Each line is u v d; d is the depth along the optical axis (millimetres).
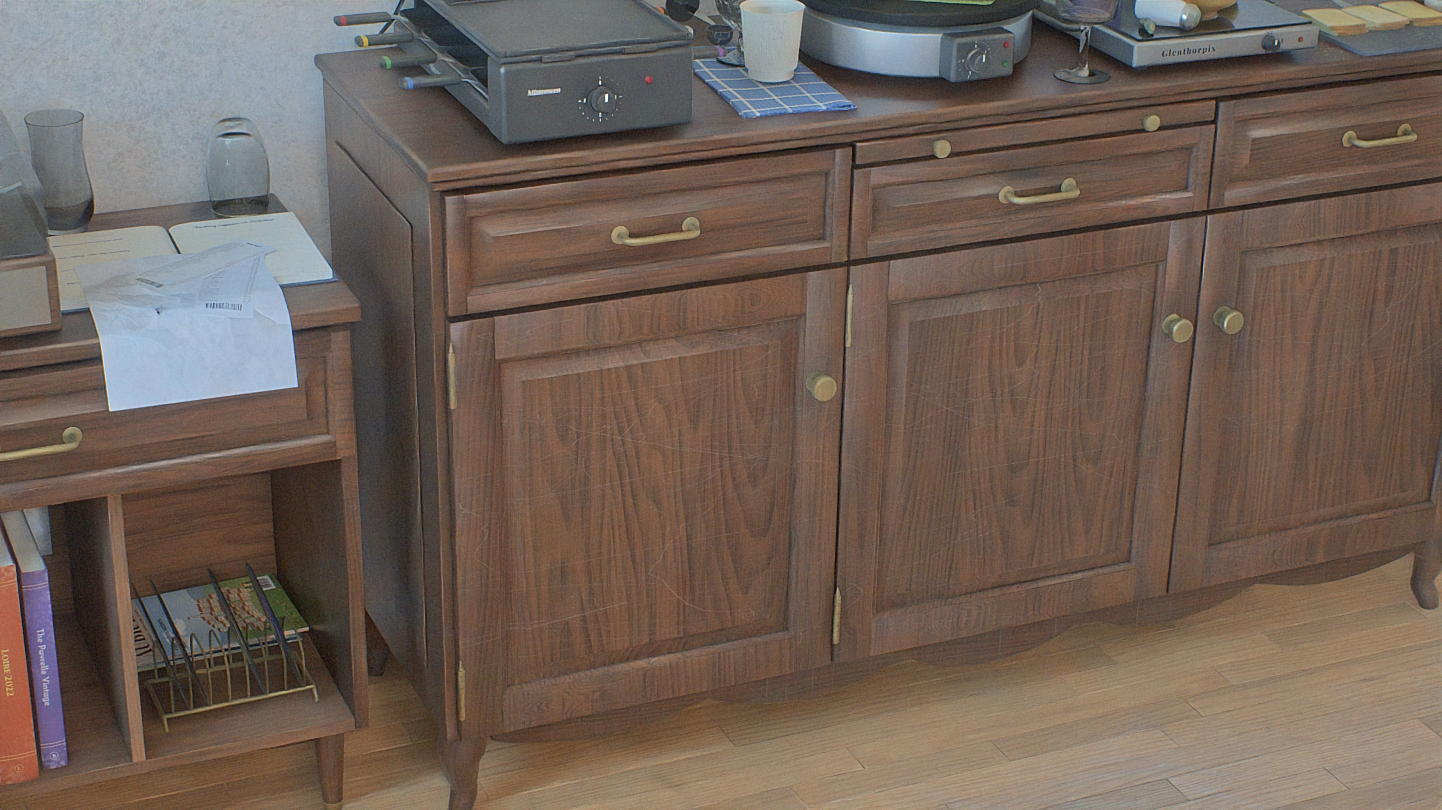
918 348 3108
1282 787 3255
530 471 2950
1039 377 3203
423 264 2841
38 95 3057
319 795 3199
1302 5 3444
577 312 2888
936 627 3296
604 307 2900
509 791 3215
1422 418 3509
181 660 3190
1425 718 3421
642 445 2999
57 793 3193
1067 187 3095
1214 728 3388
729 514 3091
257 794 3198
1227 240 3237
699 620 3136
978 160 3031
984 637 3369
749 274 2987
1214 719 3409
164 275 2870
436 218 2792
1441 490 3578
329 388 2865
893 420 3142
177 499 3301
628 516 3031
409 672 3205
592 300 2899
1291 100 3190
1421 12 3352
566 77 2778
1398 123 3279
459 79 2836
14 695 2885
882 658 3311
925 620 3284
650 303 2923
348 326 2863
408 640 3167
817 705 3425
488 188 2794
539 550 2999
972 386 3165
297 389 2848
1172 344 3269
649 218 2881
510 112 2768
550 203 2821
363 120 2998
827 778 3256
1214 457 3377
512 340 2868
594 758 3291
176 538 3323
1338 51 3233
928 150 2997
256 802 3182
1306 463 3453
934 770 3279
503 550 2982
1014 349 3169
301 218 3260
